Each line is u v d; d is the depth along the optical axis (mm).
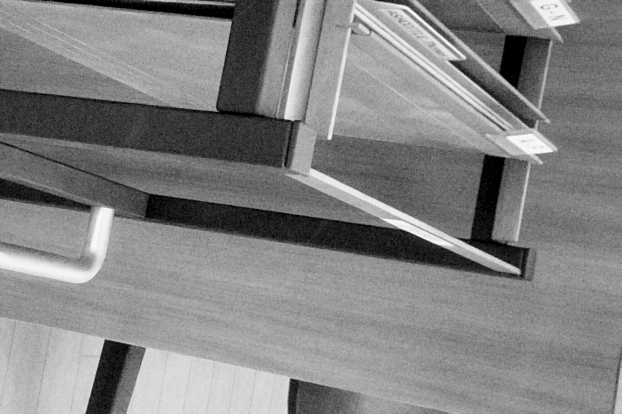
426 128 782
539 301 912
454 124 748
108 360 1562
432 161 959
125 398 1566
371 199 604
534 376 907
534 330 911
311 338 984
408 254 873
